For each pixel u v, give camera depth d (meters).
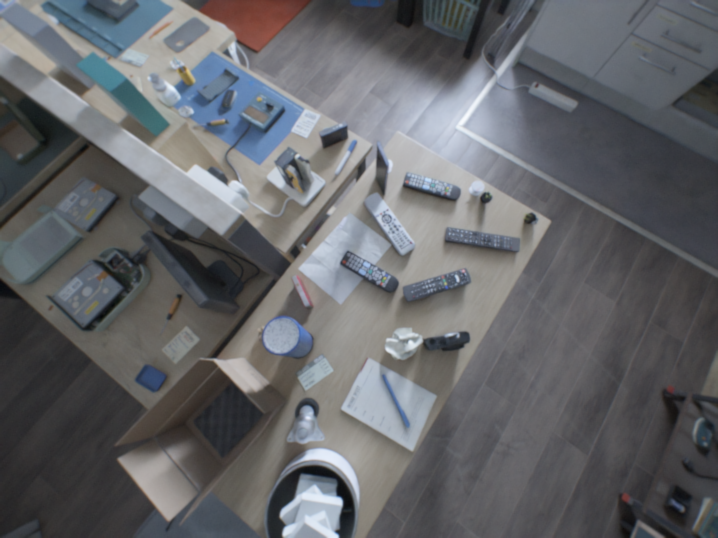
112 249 0.835
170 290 0.822
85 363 1.488
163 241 0.665
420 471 1.363
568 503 1.330
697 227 1.666
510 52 1.990
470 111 1.866
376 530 1.306
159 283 0.828
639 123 1.844
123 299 0.806
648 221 1.676
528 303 1.560
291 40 2.022
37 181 0.912
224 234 0.539
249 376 0.706
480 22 1.743
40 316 1.548
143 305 0.812
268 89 0.959
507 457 1.377
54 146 0.930
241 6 2.095
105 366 0.772
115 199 0.881
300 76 1.944
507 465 1.369
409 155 0.942
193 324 0.798
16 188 0.893
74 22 1.072
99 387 1.459
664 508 1.193
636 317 1.540
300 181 0.789
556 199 1.713
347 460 0.724
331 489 0.659
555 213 1.690
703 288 1.578
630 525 1.272
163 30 1.064
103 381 1.466
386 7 2.097
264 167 0.887
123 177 0.913
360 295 0.828
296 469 0.694
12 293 1.358
